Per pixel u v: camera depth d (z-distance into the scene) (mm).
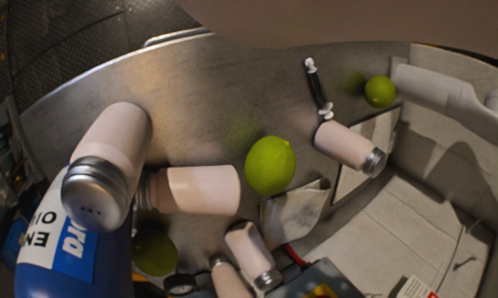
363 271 290
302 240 389
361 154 203
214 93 172
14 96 322
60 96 93
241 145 213
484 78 170
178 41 135
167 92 149
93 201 54
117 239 87
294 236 353
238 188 170
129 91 131
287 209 305
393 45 299
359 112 313
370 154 195
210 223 240
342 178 373
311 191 305
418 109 410
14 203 272
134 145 95
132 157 86
